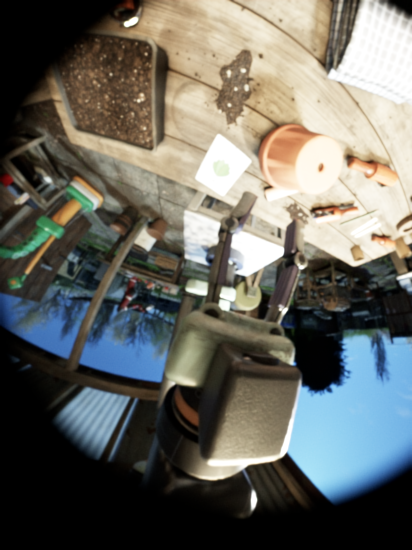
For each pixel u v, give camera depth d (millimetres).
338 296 1966
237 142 208
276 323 57
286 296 68
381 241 369
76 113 91
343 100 128
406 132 131
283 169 140
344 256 539
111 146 188
